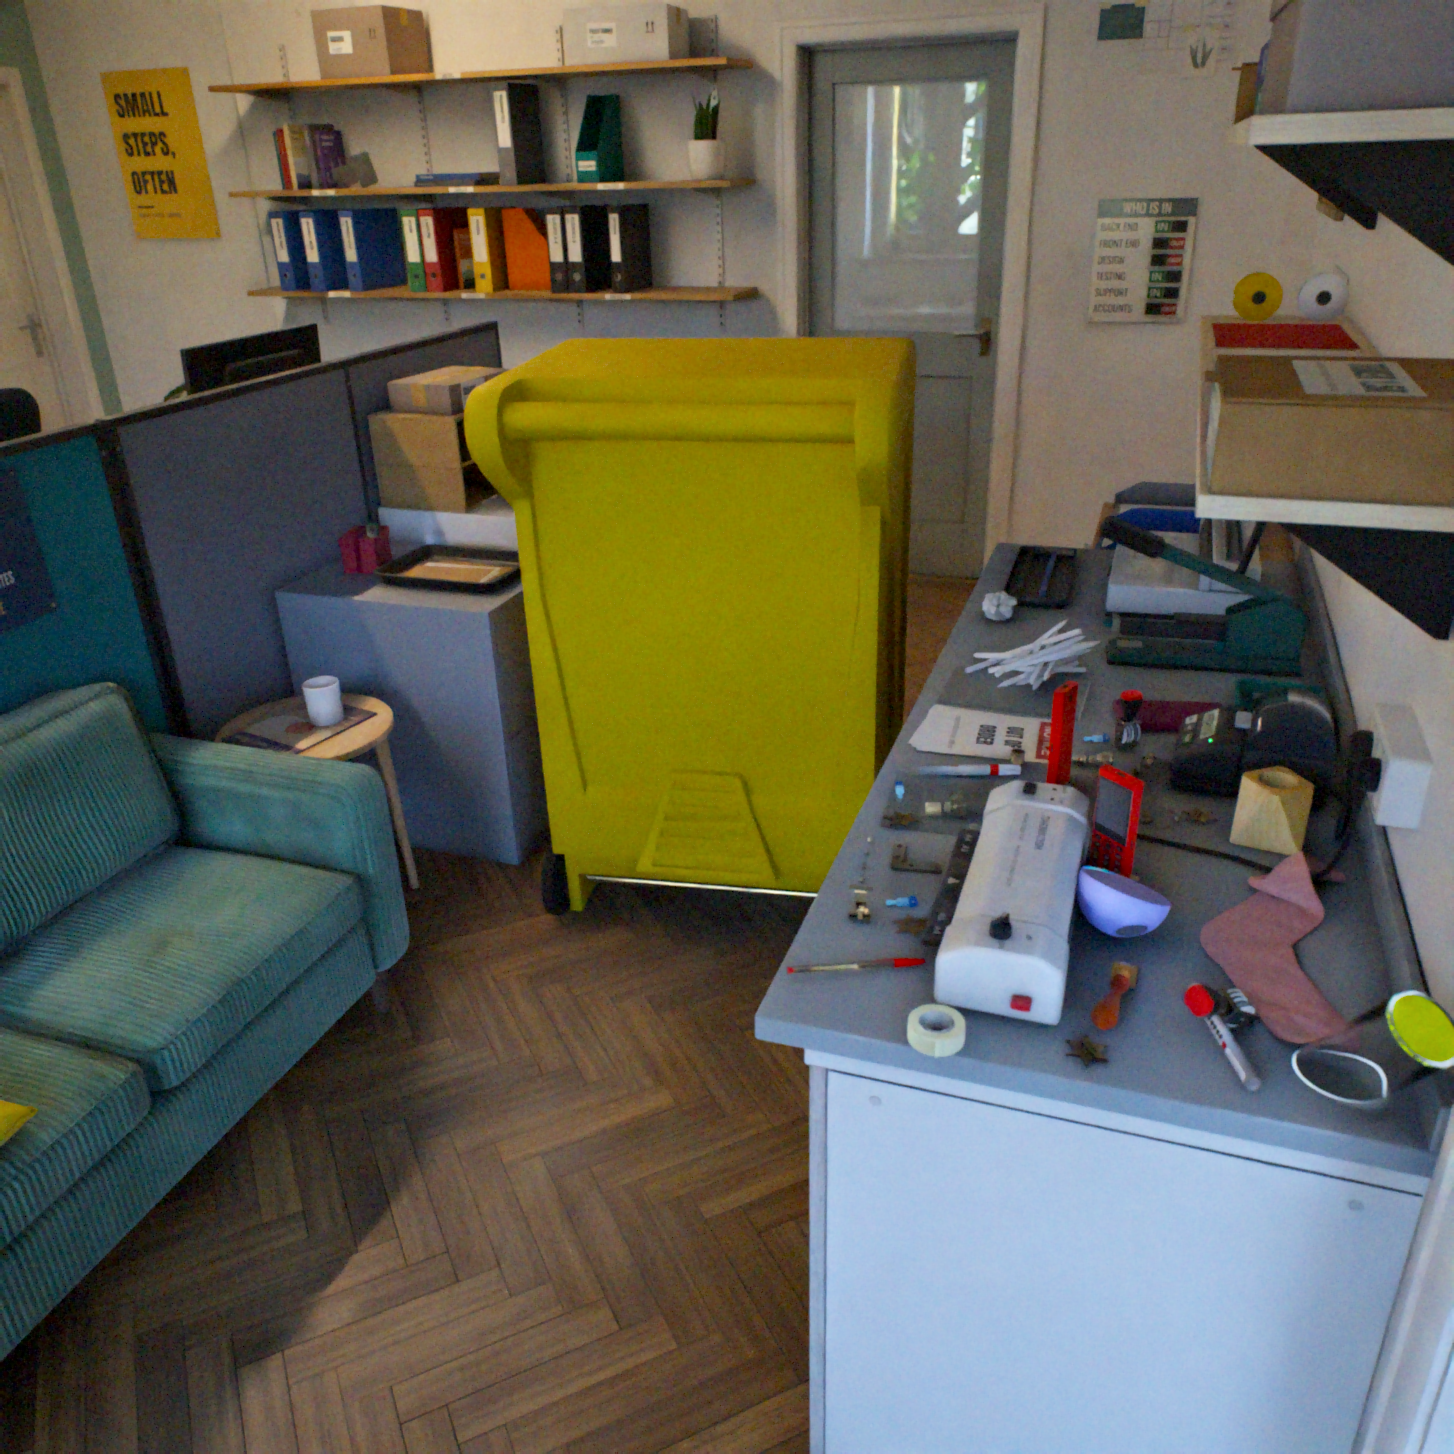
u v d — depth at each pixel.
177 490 2.773
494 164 5.082
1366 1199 1.083
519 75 4.603
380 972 2.616
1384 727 1.319
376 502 3.483
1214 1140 1.108
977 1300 1.293
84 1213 1.861
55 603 2.497
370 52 4.743
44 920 2.200
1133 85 4.217
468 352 3.843
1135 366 4.585
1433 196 1.087
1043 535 4.963
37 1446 1.782
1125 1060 1.145
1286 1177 1.101
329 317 5.642
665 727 2.673
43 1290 1.804
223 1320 1.966
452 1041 2.575
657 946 2.862
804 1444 1.750
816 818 2.681
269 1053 2.233
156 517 2.725
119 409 6.242
